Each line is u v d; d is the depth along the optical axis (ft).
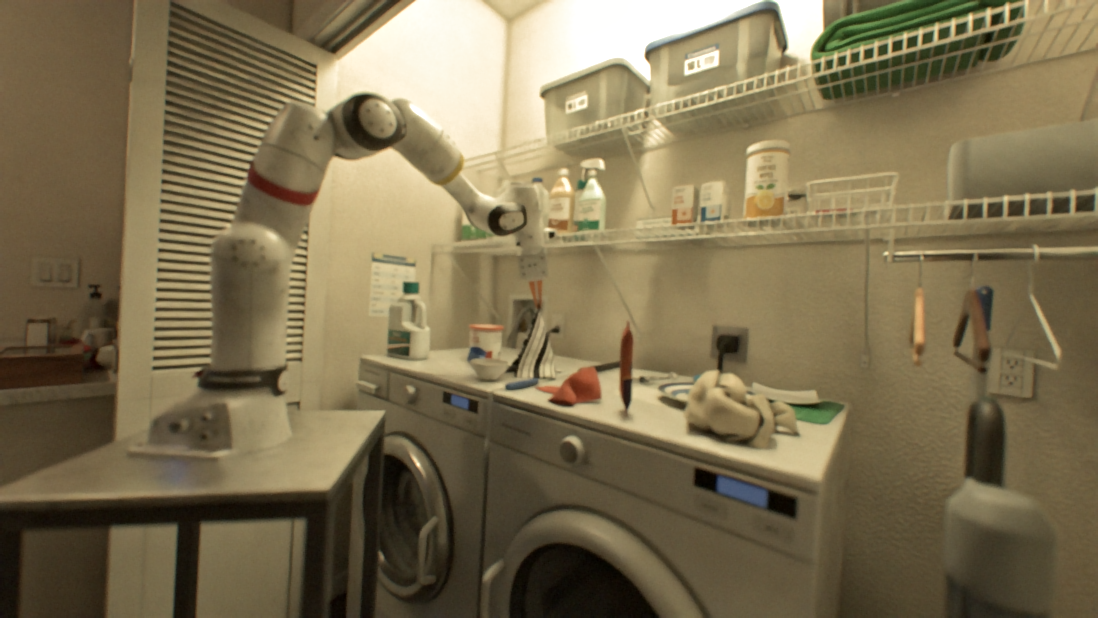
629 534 2.458
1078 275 3.040
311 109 2.415
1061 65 3.123
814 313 4.095
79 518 1.710
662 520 2.366
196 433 2.188
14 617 1.729
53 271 5.086
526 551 2.846
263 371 2.299
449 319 6.430
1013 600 1.540
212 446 2.189
